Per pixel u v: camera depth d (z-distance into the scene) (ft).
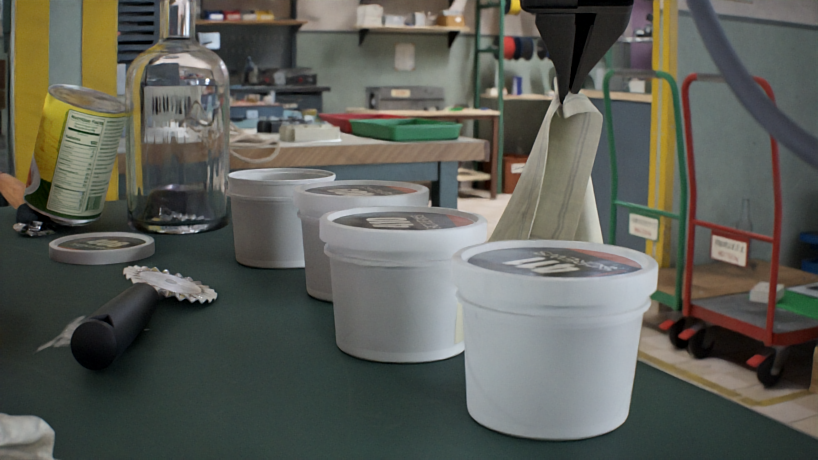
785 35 12.607
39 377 1.396
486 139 24.725
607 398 1.205
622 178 13.076
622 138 13.017
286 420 1.268
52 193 2.611
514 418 1.208
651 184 12.325
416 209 1.710
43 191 2.613
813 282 11.323
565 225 1.844
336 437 1.213
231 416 1.275
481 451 1.172
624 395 1.233
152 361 1.503
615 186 11.504
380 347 1.518
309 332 1.695
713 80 9.360
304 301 1.916
